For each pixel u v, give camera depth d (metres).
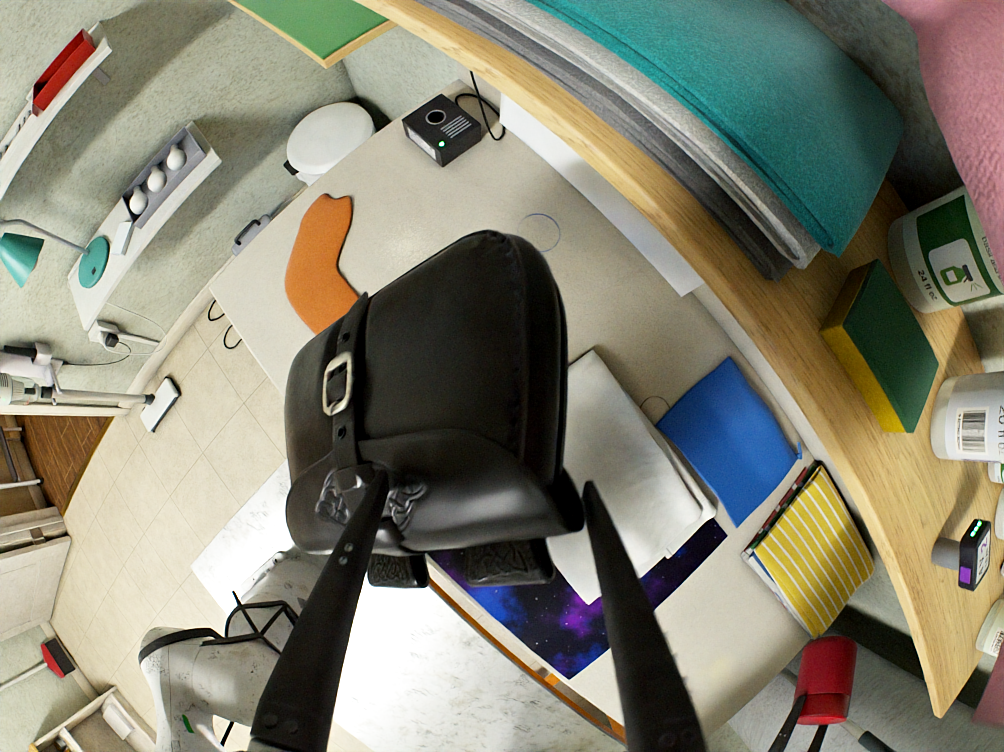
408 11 0.227
